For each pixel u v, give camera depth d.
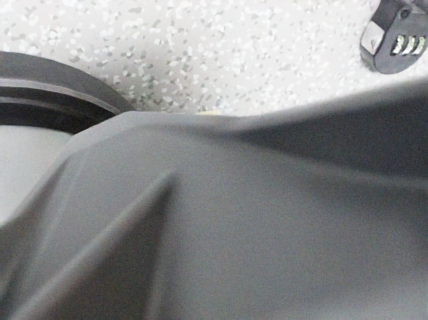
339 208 0.054
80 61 0.256
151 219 0.063
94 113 0.251
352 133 0.053
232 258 0.056
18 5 0.230
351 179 0.057
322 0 0.290
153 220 0.063
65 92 0.234
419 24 0.309
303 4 0.287
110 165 0.086
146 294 0.056
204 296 0.053
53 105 0.246
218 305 0.051
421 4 0.311
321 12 0.295
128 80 0.272
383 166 0.053
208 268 0.056
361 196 0.054
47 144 0.221
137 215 0.060
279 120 0.062
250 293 0.051
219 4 0.267
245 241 0.057
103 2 0.244
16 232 0.078
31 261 0.074
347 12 0.302
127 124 0.096
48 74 0.236
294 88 0.319
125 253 0.055
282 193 0.060
